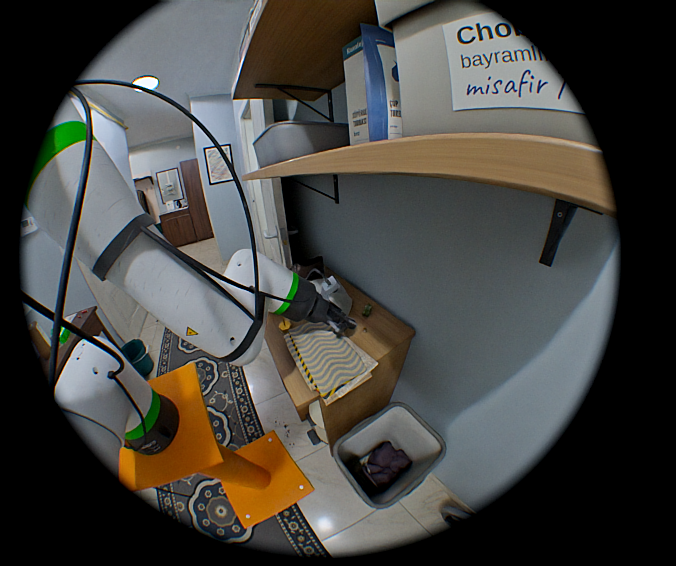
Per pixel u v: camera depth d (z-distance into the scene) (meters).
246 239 3.160
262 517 0.436
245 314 0.269
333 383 0.380
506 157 0.051
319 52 0.317
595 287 0.128
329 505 0.514
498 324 0.309
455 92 0.064
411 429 0.550
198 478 0.574
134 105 1.585
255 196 2.422
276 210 0.813
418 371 0.563
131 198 0.165
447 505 0.386
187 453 0.229
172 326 0.200
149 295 0.176
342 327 0.434
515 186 0.052
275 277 0.372
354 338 0.525
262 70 0.371
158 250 0.186
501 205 0.264
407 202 0.460
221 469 0.364
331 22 0.213
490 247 0.303
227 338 0.237
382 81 0.184
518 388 0.260
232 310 0.250
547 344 0.210
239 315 0.257
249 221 0.233
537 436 0.185
